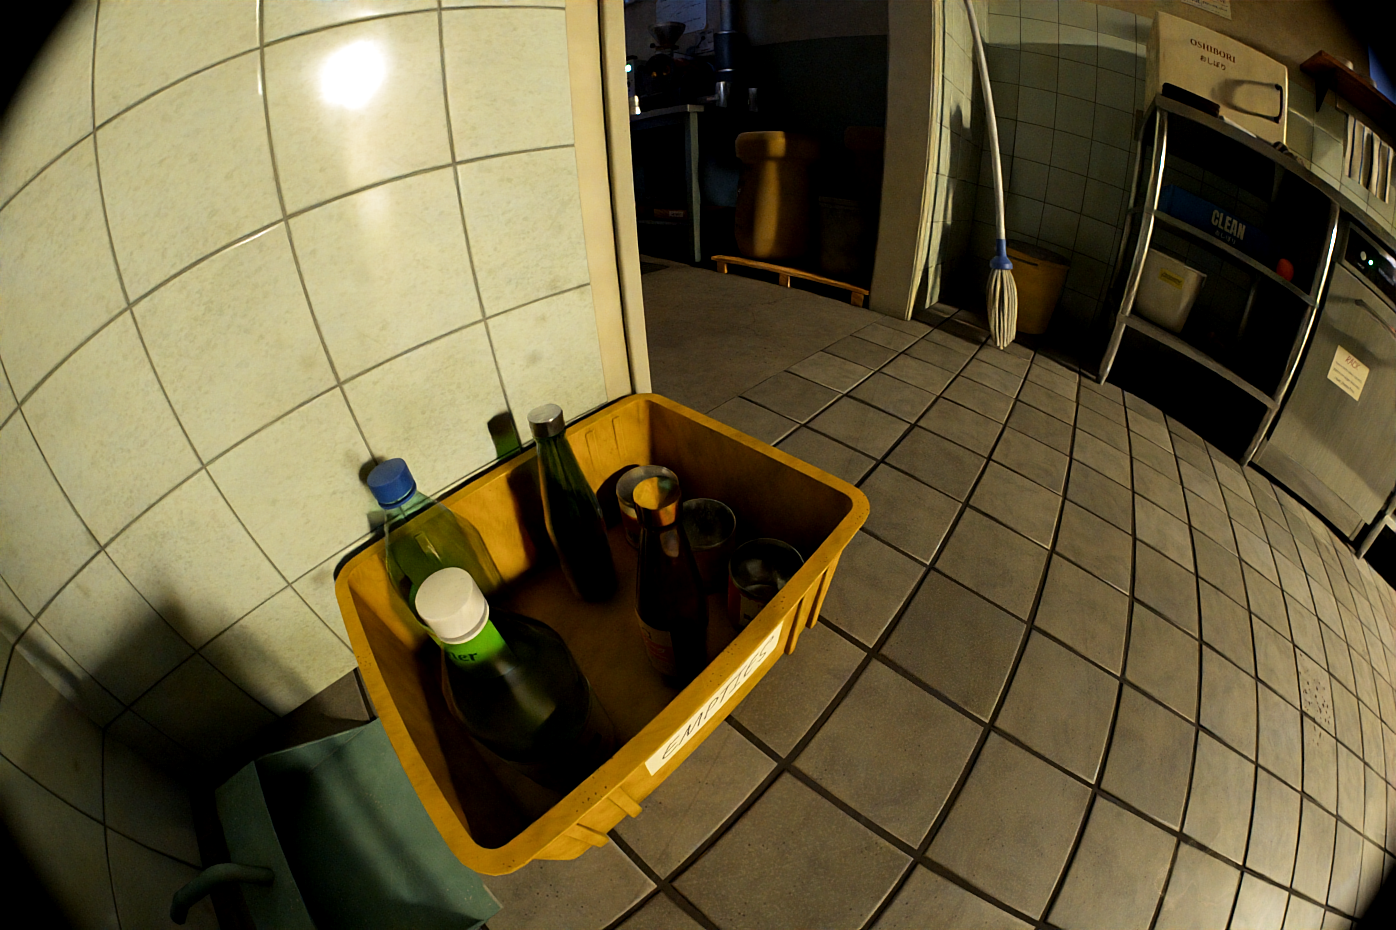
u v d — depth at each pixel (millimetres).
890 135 931
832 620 470
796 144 1209
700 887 263
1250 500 541
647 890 260
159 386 162
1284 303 470
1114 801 245
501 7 221
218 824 190
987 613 455
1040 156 1075
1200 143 454
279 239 205
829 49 1357
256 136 147
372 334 304
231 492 242
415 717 256
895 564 526
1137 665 355
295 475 291
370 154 227
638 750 226
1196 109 345
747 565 473
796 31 1384
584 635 455
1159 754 260
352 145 212
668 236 2408
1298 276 377
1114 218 989
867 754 349
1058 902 188
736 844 292
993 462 680
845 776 335
